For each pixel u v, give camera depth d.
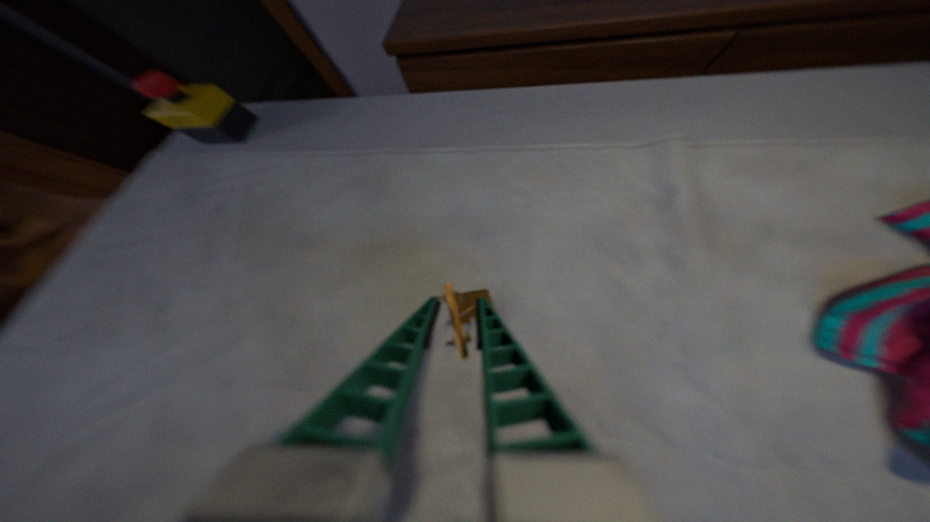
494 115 0.262
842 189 0.179
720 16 0.265
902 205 0.169
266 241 0.228
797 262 0.162
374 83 0.756
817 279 0.157
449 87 0.377
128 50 0.775
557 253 0.186
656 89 0.247
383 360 0.070
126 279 0.230
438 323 0.174
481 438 0.144
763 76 0.236
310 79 1.601
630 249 0.180
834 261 0.160
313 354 0.178
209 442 0.162
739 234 0.175
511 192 0.214
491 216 0.208
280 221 0.236
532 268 0.183
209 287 0.214
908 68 0.218
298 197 0.246
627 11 0.280
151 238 0.248
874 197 0.174
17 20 0.637
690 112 0.229
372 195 0.233
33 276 1.164
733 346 0.143
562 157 0.225
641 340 0.155
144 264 0.235
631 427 0.137
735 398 0.132
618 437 0.136
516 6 0.317
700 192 0.190
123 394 0.183
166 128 0.943
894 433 0.123
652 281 0.169
